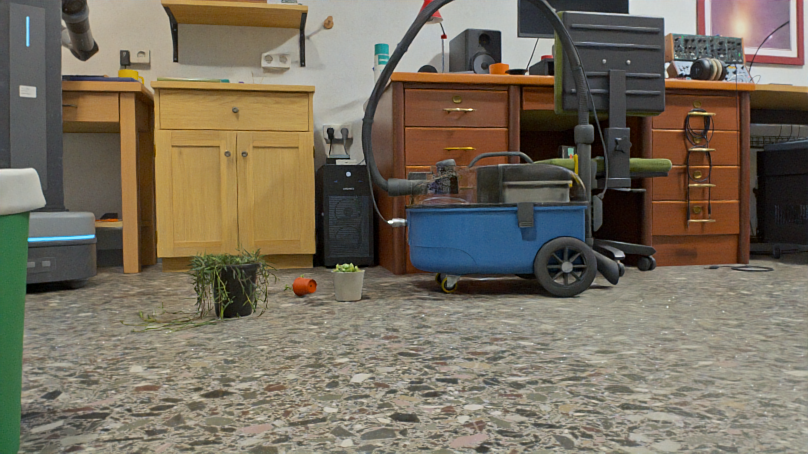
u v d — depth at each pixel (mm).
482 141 2390
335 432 735
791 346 1130
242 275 1473
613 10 2914
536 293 1830
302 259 2628
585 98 1923
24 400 859
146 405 841
